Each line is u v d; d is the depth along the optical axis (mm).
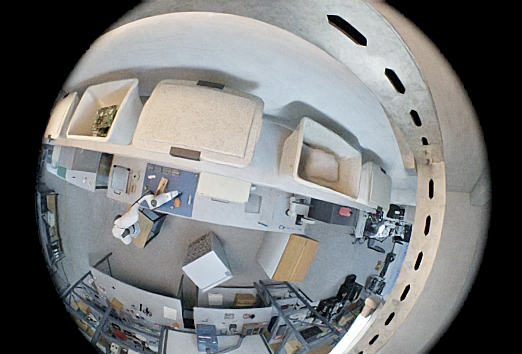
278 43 237
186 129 330
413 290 85
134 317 1198
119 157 1044
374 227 2428
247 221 1622
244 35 216
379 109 360
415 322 383
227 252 2446
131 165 1121
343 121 543
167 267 2050
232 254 2479
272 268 1992
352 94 358
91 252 1296
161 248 2019
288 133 658
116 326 652
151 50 195
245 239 2552
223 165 564
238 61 327
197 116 337
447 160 298
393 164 733
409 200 1036
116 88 230
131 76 287
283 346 1365
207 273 1518
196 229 2247
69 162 399
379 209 675
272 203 1716
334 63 258
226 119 366
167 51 230
